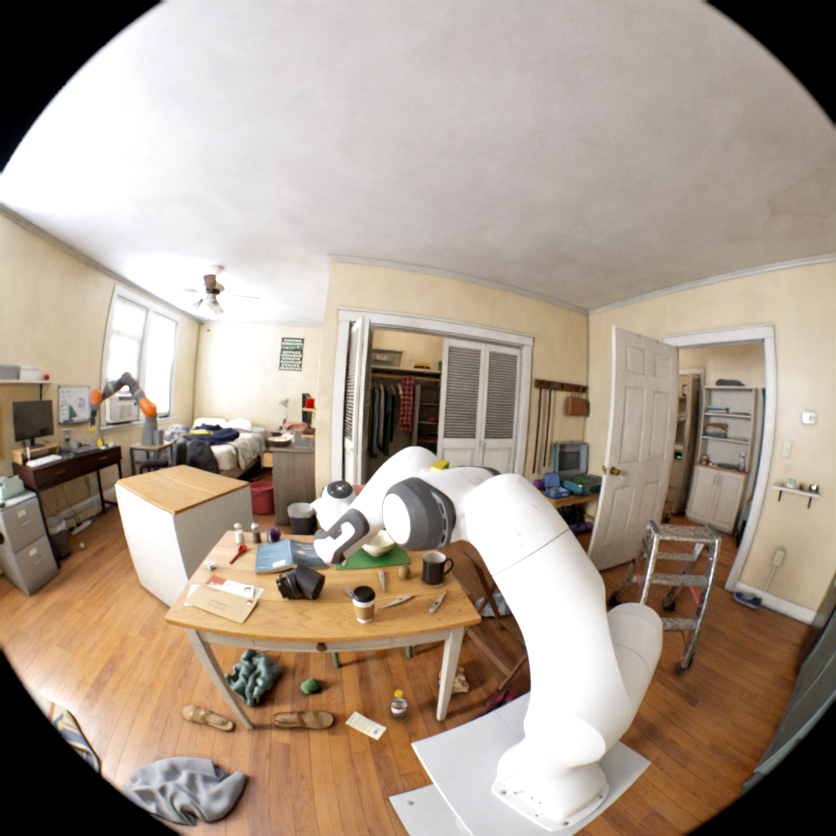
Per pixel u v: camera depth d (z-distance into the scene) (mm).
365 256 2232
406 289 2434
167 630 824
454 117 800
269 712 633
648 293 2208
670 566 1790
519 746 231
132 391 1755
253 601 621
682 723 405
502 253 2061
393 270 2385
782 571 786
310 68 469
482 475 418
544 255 1989
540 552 256
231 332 4132
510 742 285
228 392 4191
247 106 569
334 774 416
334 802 283
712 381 2695
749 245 930
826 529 517
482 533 300
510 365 2830
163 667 583
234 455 2997
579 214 1376
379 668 1055
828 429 634
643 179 901
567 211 1376
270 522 2534
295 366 4545
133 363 2271
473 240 1908
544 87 561
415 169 1172
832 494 534
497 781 193
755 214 666
